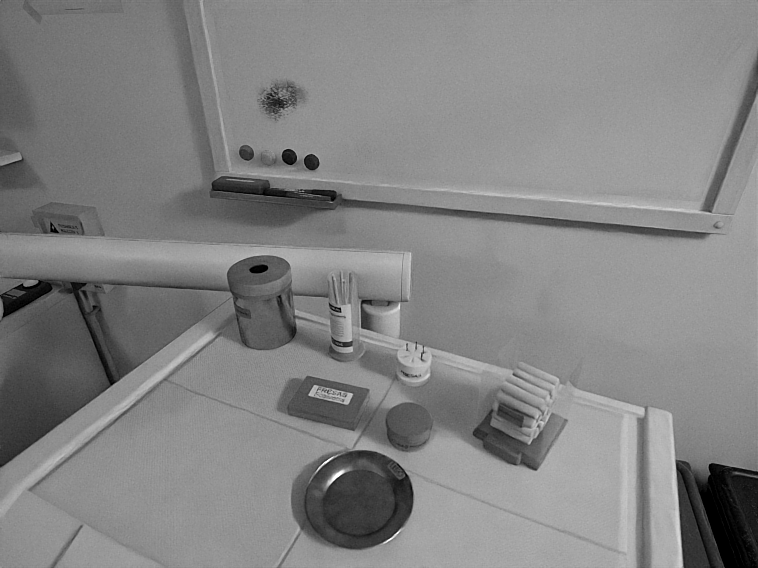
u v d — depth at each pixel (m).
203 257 0.683
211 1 0.800
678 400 0.959
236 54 0.834
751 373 0.887
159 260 0.691
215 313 0.629
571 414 0.479
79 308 1.298
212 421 0.476
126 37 0.885
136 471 0.427
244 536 0.374
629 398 0.987
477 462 0.431
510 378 0.435
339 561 0.357
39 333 1.191
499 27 0.707
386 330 0.704
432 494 0.404
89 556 0.369
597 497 0.400
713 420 0.960
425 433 0.433
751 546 0.797
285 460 0.435
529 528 0.378
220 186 0.920
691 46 0.657
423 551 0.363
